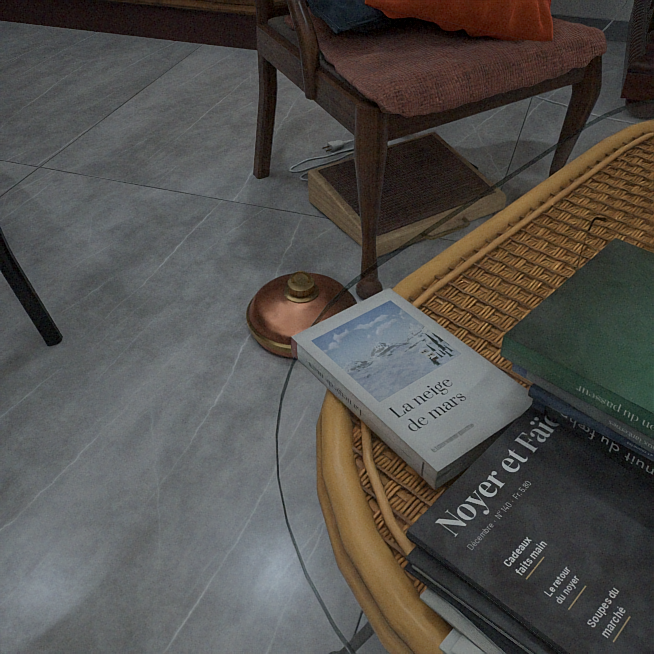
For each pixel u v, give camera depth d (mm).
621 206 821
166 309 1466
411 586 466
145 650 936
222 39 2579
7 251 1267
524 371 487
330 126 2089
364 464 544
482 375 566
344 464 539
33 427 1231
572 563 418
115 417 1245
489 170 1877
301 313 1329
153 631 955
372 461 544
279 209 1751
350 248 1619
